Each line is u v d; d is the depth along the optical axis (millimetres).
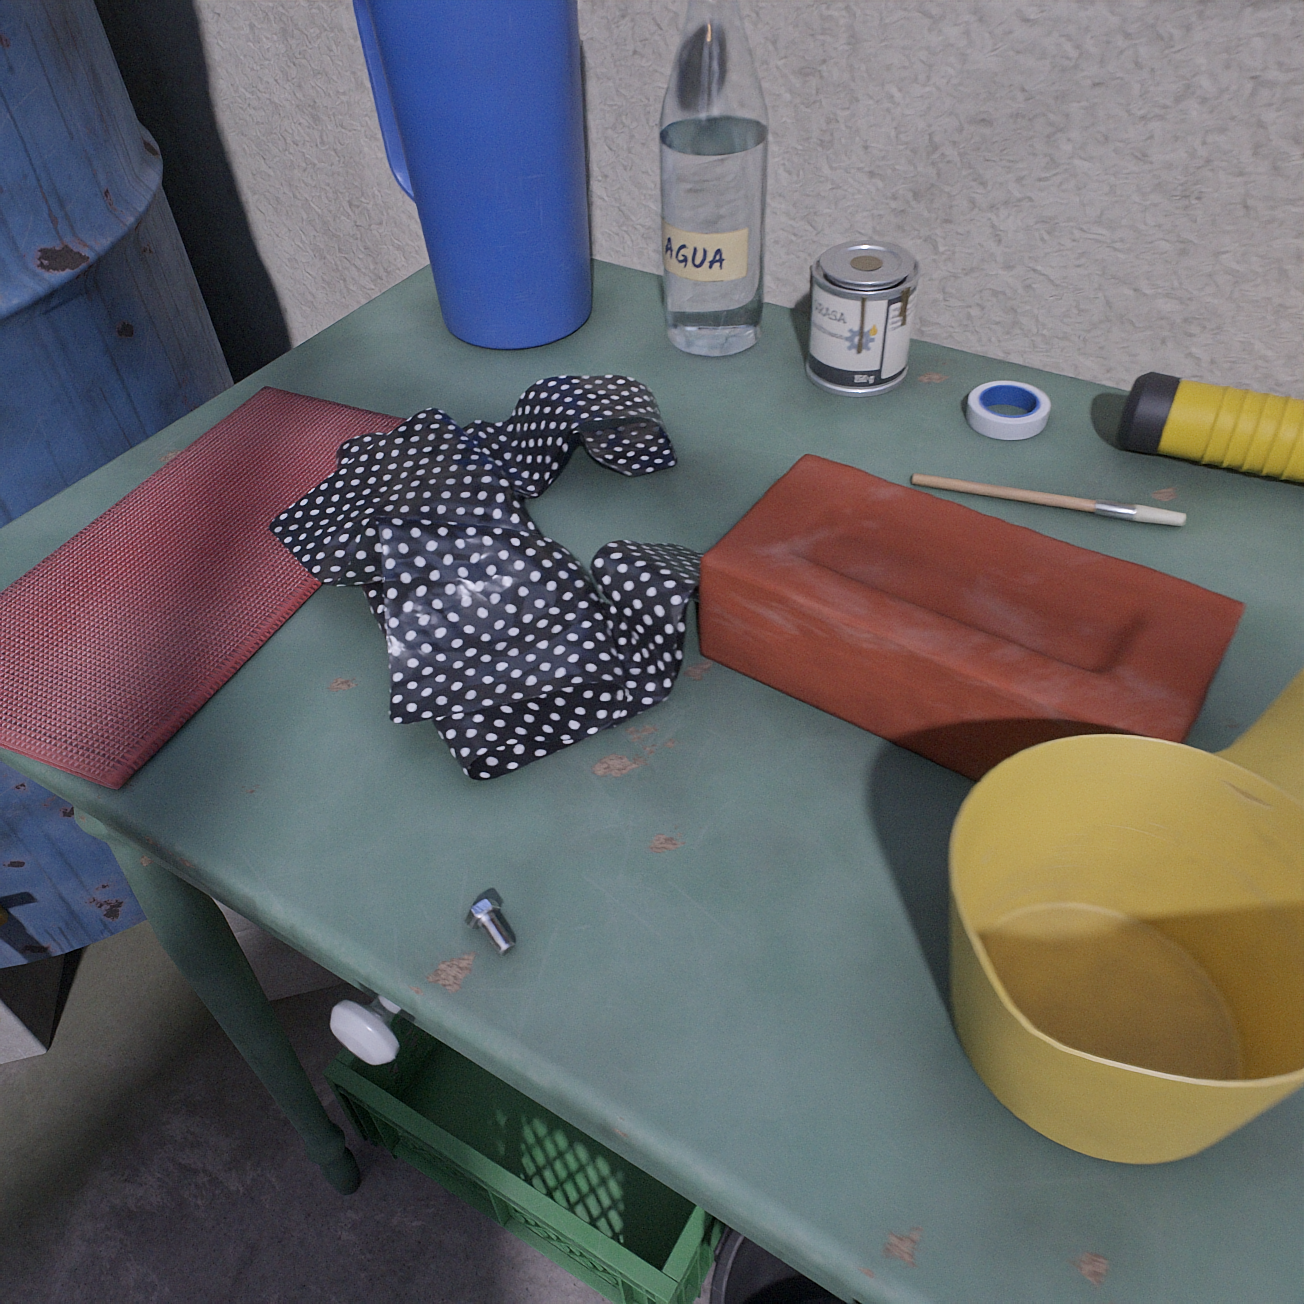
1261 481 634
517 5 620
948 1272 355
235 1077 1268
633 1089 400
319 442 691
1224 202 626
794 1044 409
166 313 871
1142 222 654
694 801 490
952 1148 381
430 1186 1174
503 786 500
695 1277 1051
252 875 472
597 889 459
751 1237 450
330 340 793
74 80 755
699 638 544
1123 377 717
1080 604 486
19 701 541
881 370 703
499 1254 1125
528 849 475
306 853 479
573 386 663
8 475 770
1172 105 611
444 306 774
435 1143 1056
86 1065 1287
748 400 717
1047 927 434
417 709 509
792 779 496
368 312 821
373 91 764
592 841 477
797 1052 407
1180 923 421
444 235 722
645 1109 394
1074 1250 358
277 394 732
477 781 503
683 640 527
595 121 809
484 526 551
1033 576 495
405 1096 1235
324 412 713
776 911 449
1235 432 612
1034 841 417
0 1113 1253
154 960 1378
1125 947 427
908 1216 367
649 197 824
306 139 979
